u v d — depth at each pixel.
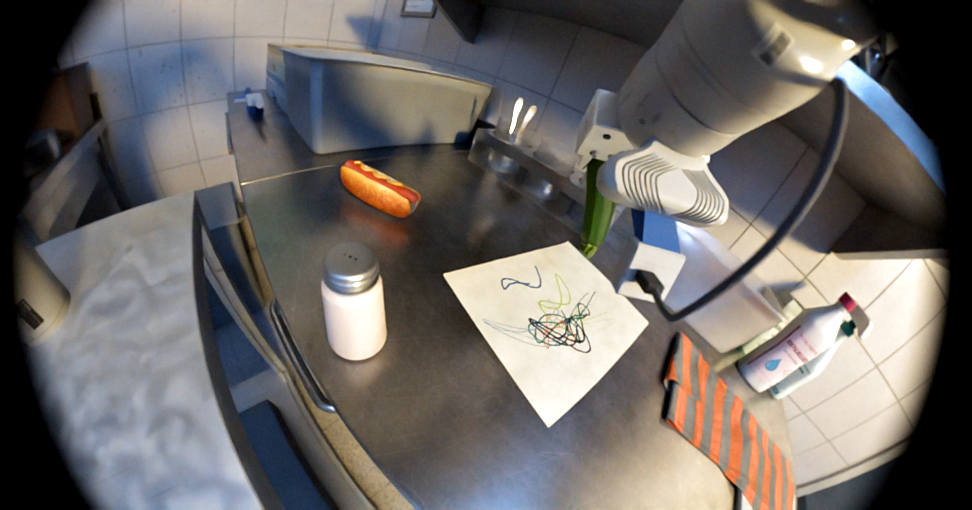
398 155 0.551
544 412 0.221
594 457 0.194
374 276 0.160
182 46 0.398
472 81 0.570
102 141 0.302
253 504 0.096
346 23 0.804
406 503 0.624
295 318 0.210
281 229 0.282
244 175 0.332
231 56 0.564
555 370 0.262
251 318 0.496
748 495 0.153
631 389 0.267
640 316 0.379
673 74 0.082
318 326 0.214
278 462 0.437
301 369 0.255
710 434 0.230
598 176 0.140
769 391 0.328
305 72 0.338
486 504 0.146
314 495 0.416
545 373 0.256
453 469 0.162
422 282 0.300
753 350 0.344
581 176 0.570
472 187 0.534
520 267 0.380
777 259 0.371
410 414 0.186
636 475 0.183
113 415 0.069
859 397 0.211
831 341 0.205
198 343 0.158
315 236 0.295
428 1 0.709
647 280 0.120
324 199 0.355
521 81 0.647
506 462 0.176
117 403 0.078
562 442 0.201
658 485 0.175
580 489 0.167
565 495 0.161
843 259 0.237
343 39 0.850
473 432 0.190
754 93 0.055
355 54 0.554
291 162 0.402
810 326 0.237
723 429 0.239
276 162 0.388
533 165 0.546
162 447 0.084
